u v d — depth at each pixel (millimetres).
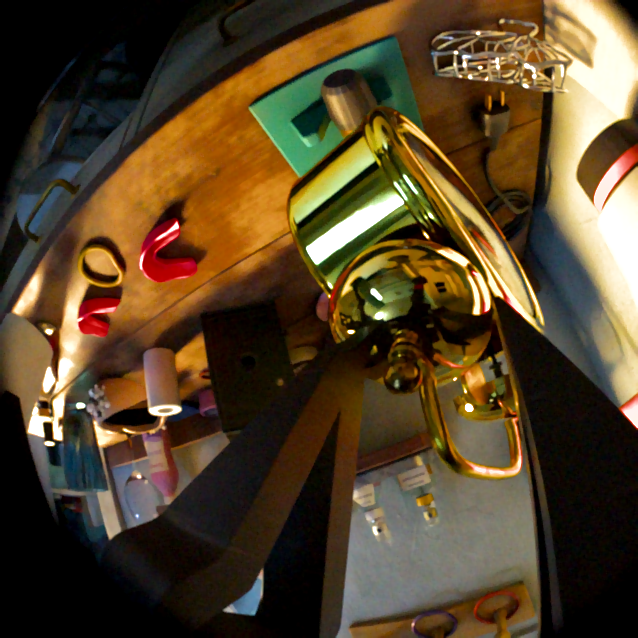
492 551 392
